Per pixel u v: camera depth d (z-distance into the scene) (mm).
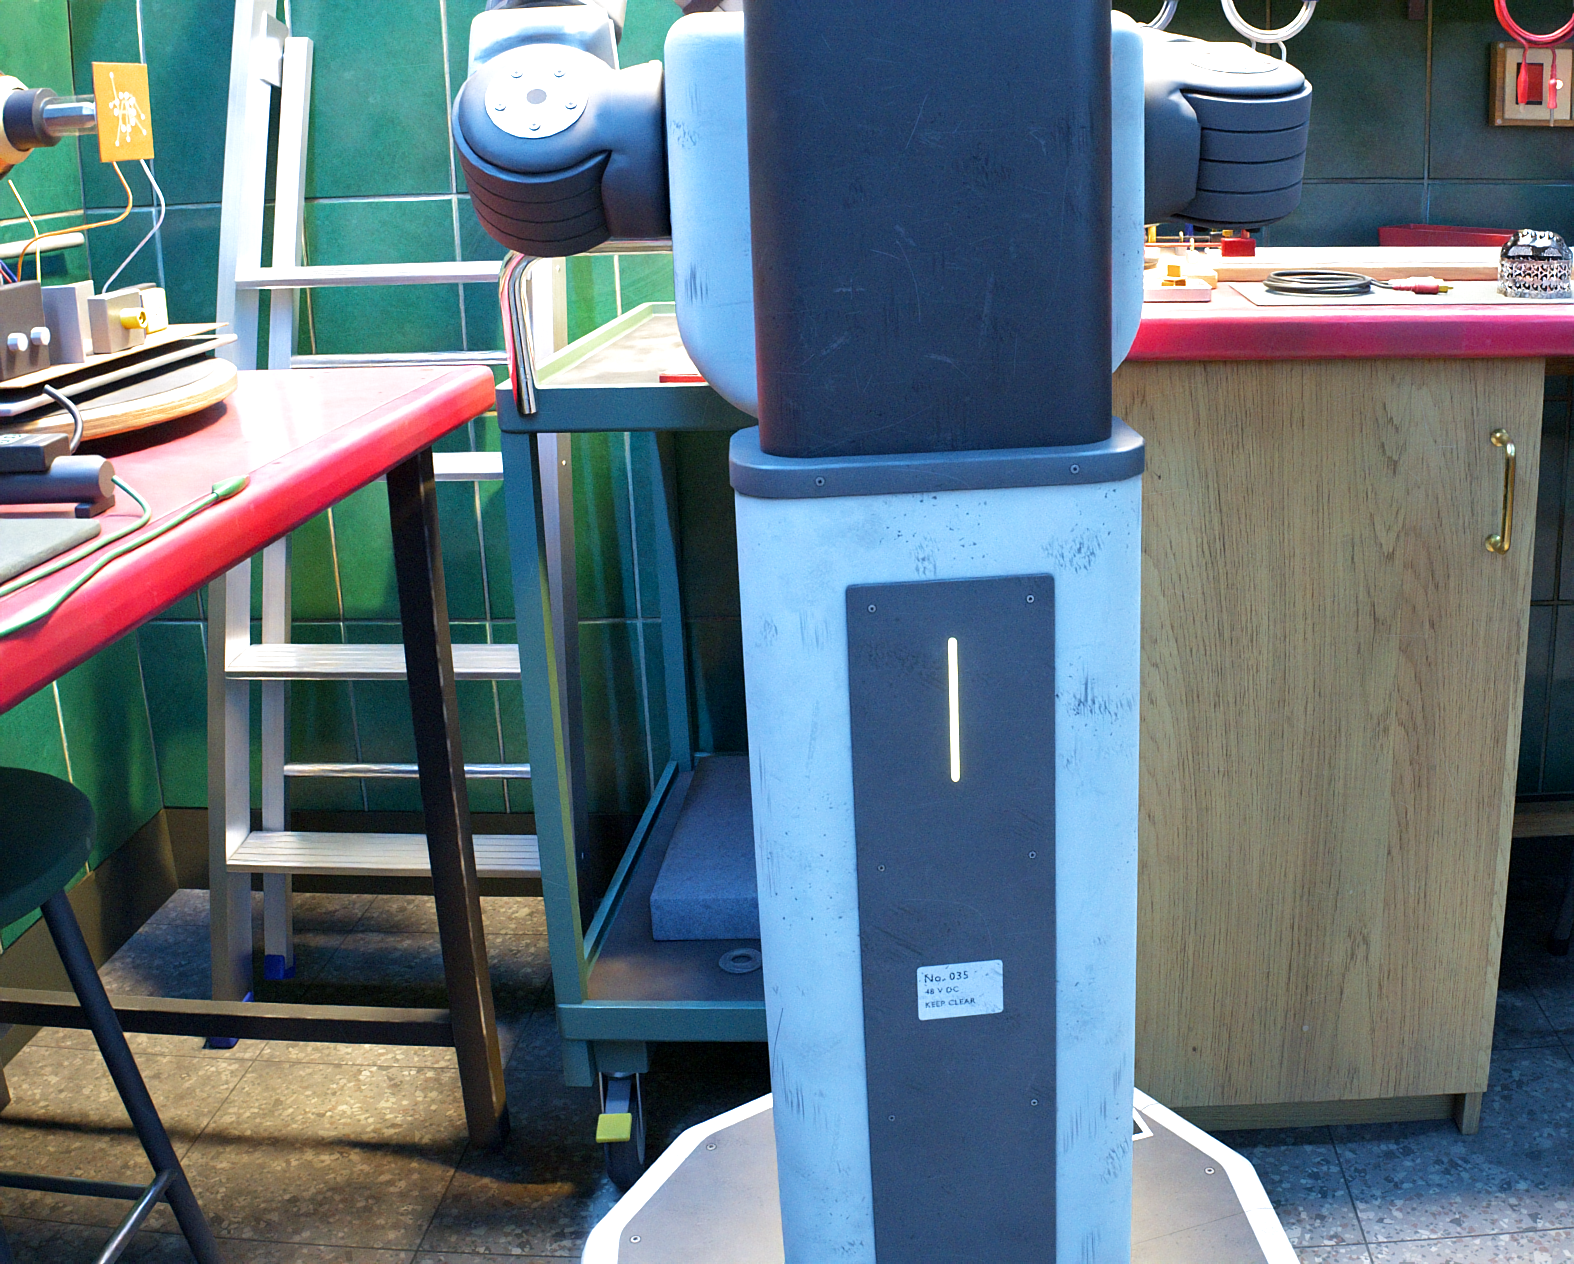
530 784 2005
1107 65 751
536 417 1280
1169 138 921
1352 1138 1526
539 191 863
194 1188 1421
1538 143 1855
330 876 2030
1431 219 1872
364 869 1670
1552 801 2038
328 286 1693
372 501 1922
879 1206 830
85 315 1163
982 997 812
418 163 1835
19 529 795
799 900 788
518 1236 1384
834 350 746
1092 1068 836
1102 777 801
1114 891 819
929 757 779
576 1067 1414
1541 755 2025
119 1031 1103
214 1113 1545
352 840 1723
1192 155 928
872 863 786
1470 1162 1478
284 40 1785
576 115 865
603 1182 1467
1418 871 1434
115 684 1896
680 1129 1554
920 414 759
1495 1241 1363
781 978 803
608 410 1280
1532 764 2026
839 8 713
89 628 728
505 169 858
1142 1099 1218
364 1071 1636
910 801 782
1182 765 1406
